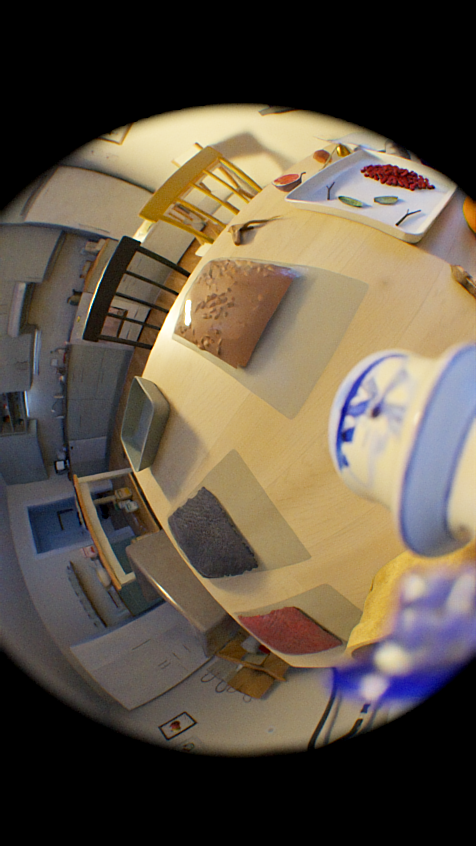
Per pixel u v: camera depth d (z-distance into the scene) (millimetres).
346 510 153
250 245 182
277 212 145
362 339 132
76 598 1249
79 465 2520
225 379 227
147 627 1336
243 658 1131
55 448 2392
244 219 179
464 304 54
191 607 546
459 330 68
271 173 277
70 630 723
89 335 469
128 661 723
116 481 2973
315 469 171
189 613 513
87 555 910
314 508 173
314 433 169
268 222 158
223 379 229
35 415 1730
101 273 1013
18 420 1370
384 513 130
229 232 192
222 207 768
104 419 2384
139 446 383
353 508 149
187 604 558
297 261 152
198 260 1264
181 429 289
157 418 281
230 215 875
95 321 447
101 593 1616
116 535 2590
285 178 93
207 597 613
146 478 393
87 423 2177
